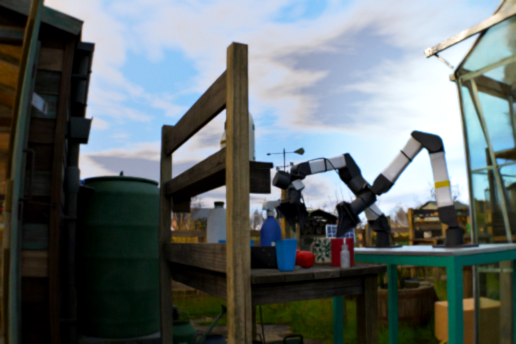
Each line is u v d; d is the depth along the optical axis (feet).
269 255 4.458
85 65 7.203
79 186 6.889
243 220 3.727
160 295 6.394
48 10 6.391
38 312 5.964
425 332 10.445
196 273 5.219
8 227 3.580
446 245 4.411
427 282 11.661
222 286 4.329
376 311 4.244
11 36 6.372
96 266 7.209
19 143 3.679
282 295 3.829
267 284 3.782
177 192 6.091
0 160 12.551
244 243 3.693
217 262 4.154
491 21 6.366
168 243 6.238
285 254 4.024
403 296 10.515
